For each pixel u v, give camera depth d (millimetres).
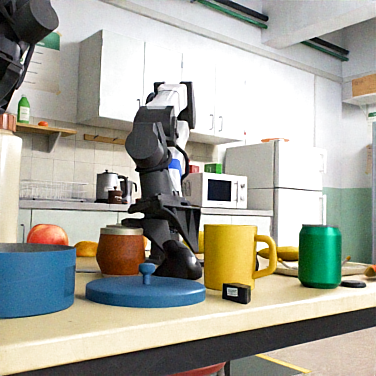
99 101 2959
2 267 455
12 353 369
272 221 3557
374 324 765
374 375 2513
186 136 1100
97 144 3304
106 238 727
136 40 3147
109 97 3004
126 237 724
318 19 3902
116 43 3049
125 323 450
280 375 2455
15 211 899
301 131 4753
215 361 548
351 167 5069
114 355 465
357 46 5104
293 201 3619
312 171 3780
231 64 4162
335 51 5174
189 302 550
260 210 3415
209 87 3544
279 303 579
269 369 2547
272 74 4503
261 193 3658
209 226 678
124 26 3479
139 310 512
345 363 2708
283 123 4581
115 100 3030
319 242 708
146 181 828
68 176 3160
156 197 783
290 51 4684
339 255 715
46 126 2953
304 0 4031
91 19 3311
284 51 4626
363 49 5044
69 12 3208
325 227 713
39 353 383
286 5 4187
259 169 3691
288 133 4624
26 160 2986
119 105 3048
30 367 378
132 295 528
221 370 1297
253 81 4333
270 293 653
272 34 4298
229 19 4165
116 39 3050
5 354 366
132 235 729
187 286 592
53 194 3090
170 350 508
